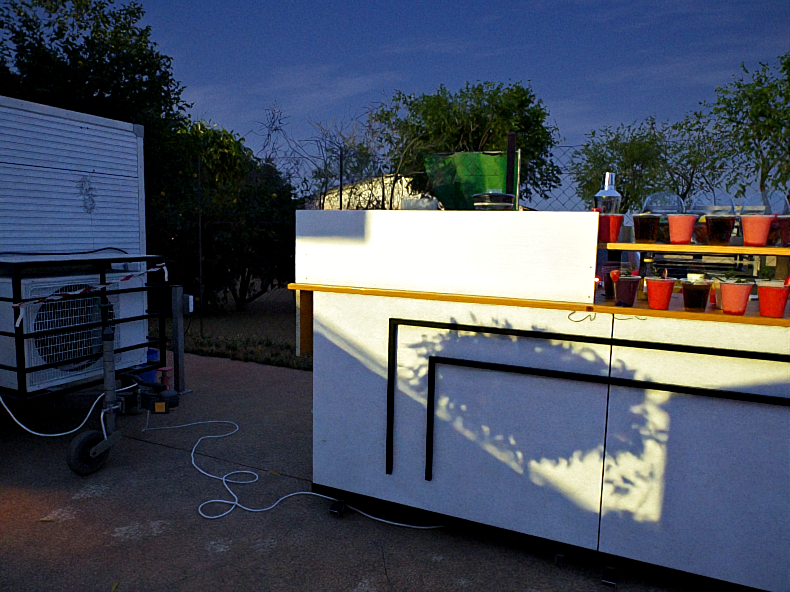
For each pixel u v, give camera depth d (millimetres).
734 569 1687
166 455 2803
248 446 2943
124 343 3088
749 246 1828
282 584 1810
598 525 1844
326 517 2238
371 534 2120
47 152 3021
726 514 1683
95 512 2232
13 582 1783
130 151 3503
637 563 1799
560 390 1855
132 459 2745
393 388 2104
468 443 2007
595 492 1838
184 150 8917
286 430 3190
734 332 1631
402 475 2131
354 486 2225
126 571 1857
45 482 2478
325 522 2199
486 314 1936
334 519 2224
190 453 2835
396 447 2130
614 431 1796
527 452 1921
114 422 2677
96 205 3312
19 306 2468
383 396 2133
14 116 2852
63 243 3139
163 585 1790
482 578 1865
